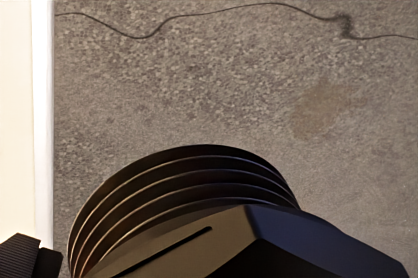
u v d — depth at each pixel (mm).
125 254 78
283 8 1210
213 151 90
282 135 1384
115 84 1255
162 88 1275
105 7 1160
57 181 1373
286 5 1207
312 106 1350
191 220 78
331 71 1306
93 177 1380
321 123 1379
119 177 89
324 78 1314
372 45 1284
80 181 1381
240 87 1298
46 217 241
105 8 1161
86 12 1160
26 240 79
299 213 80
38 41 199
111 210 86
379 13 1244
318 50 1273
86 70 1228
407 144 1448
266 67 1280
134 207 86
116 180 89
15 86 206
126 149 1349
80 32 1181
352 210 1545
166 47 1223
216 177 87
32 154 222
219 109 1323
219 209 78
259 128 1365
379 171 1484
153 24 1192
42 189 232
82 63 1219
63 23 1167
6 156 221
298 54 1272
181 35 1213
